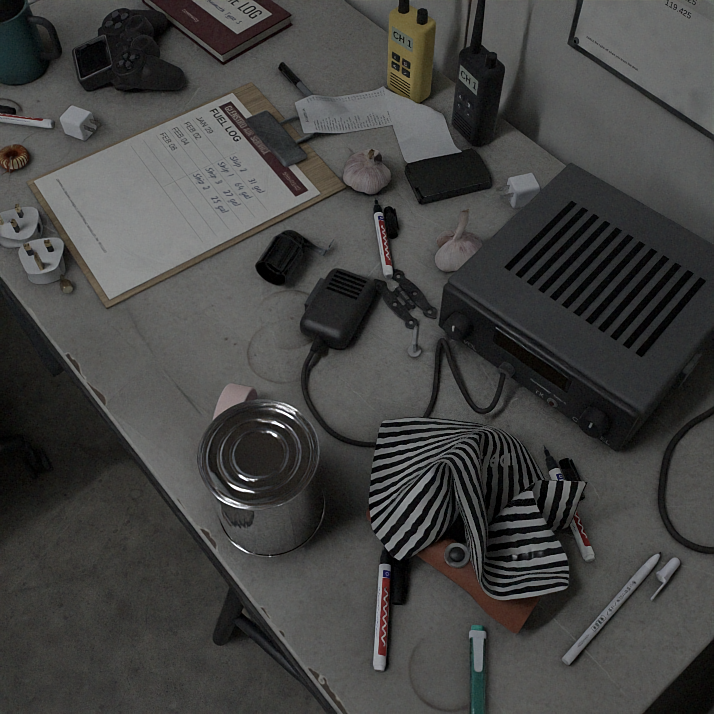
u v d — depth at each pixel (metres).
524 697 0.713
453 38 1.140
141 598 1.501
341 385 0.877
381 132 1.074
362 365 0.890
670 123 0.931
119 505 1.596
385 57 1.151
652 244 0.864
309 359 0.878
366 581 0.767
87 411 1.704
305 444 0.714
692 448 0.835
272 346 0.903
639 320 0.814
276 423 0.725
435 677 0.722
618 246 0.863
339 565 0.775
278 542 0.753
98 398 0.871
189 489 0.816
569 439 0.842
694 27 0.831
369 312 0.926
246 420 0.726
